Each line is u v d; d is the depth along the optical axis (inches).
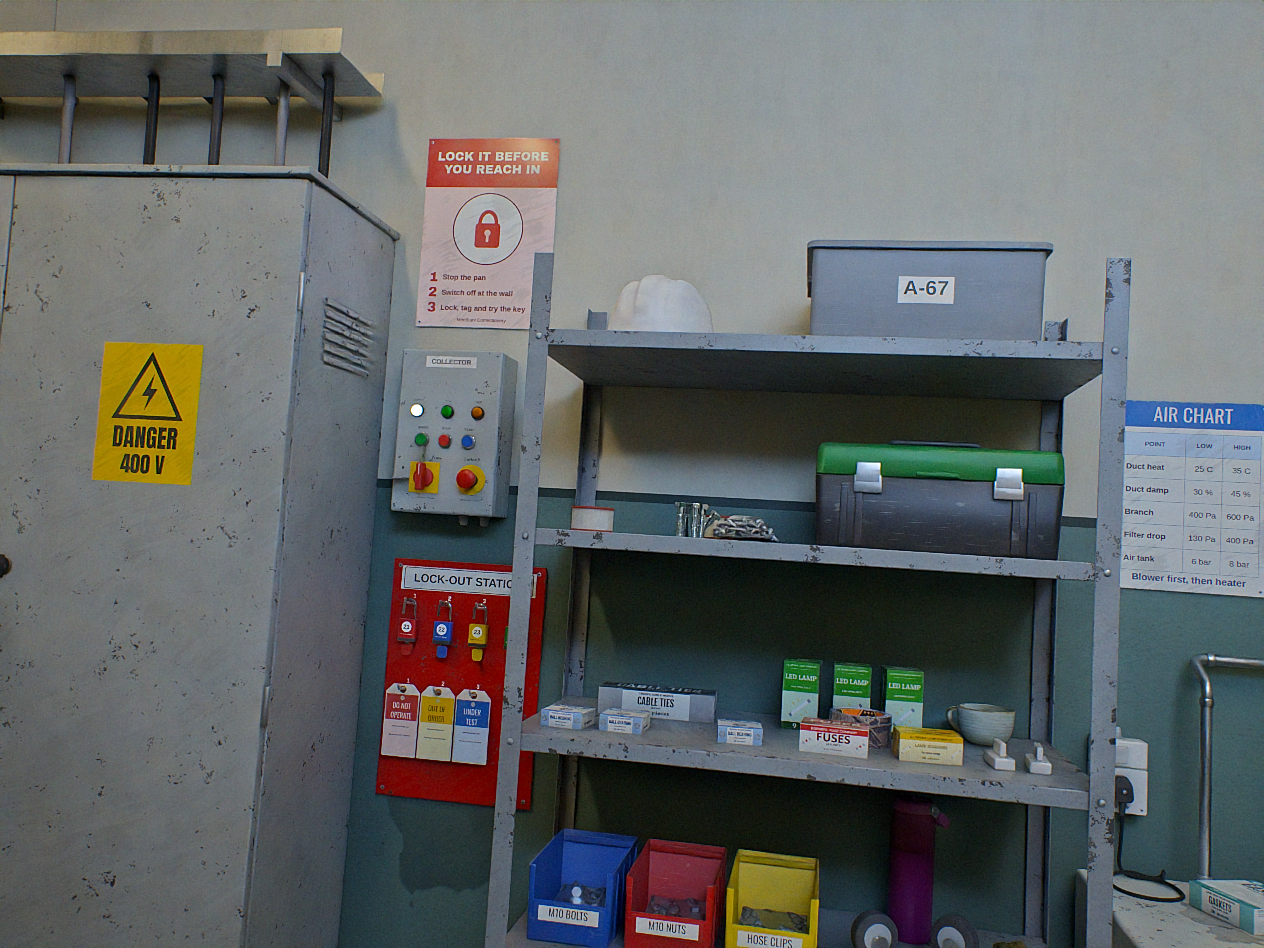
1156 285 80.24
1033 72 83.05
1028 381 72.44
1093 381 80.49
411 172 91.76
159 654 75.06
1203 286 79.65
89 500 76.96
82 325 78.15
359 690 88.59
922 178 83.93
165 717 74.61
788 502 83.84
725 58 87.55
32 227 79.49
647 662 84.87
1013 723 74.54
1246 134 79.96
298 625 77.66
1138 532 78.91
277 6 95.23
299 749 78.88
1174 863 77.05
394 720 86.87
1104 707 61.87
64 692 76.12
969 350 64.90
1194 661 75.53
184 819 73.76
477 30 91.66
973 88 83.77
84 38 86.41
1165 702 77.93
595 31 89.74
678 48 88.33
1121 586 78.83
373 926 87.22
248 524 74.63
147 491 76.21
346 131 93.14
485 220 89.97
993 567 63.69
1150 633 78.46
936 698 80.74
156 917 73.56
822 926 76.66
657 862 78.31
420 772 87.13
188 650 74.70
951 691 80.59
